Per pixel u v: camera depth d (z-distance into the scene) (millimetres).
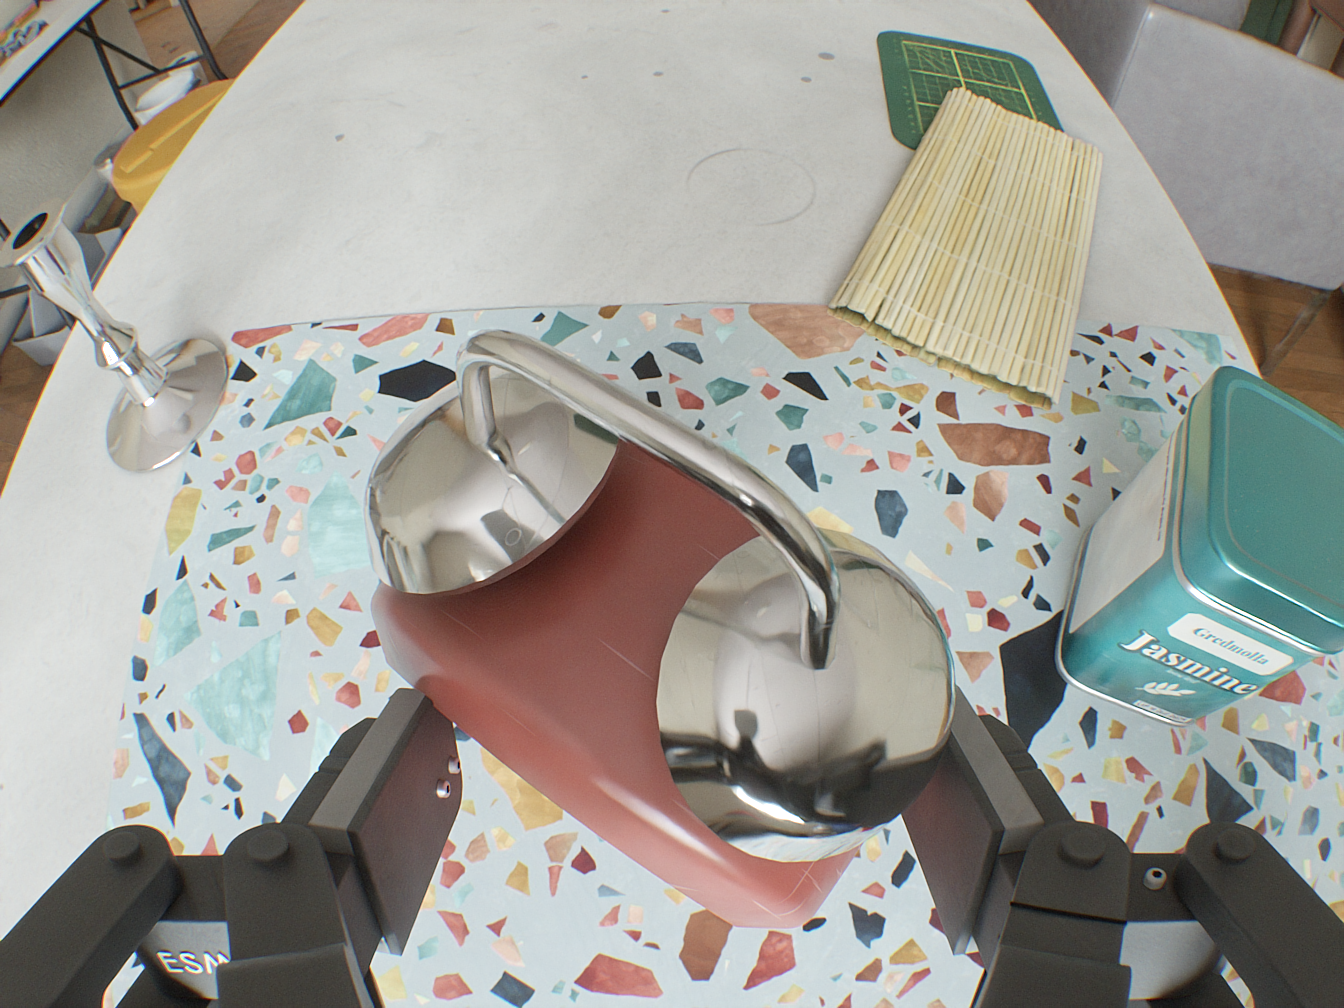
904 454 317
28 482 325
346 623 285
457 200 411
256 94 515
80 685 267
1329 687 249
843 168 416
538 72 484
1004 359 330
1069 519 300
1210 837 61
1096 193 397
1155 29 677
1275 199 852
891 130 436
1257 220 900
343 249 396
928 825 93
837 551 87
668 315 358
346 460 323
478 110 462
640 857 92
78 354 373
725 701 77
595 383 65
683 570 99
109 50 1621
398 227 402
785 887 95
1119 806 238
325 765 90
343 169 438
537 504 89
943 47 499
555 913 230
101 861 56
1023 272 360
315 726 263
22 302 1485
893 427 324
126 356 296
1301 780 230
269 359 356
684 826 88
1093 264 379
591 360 346
